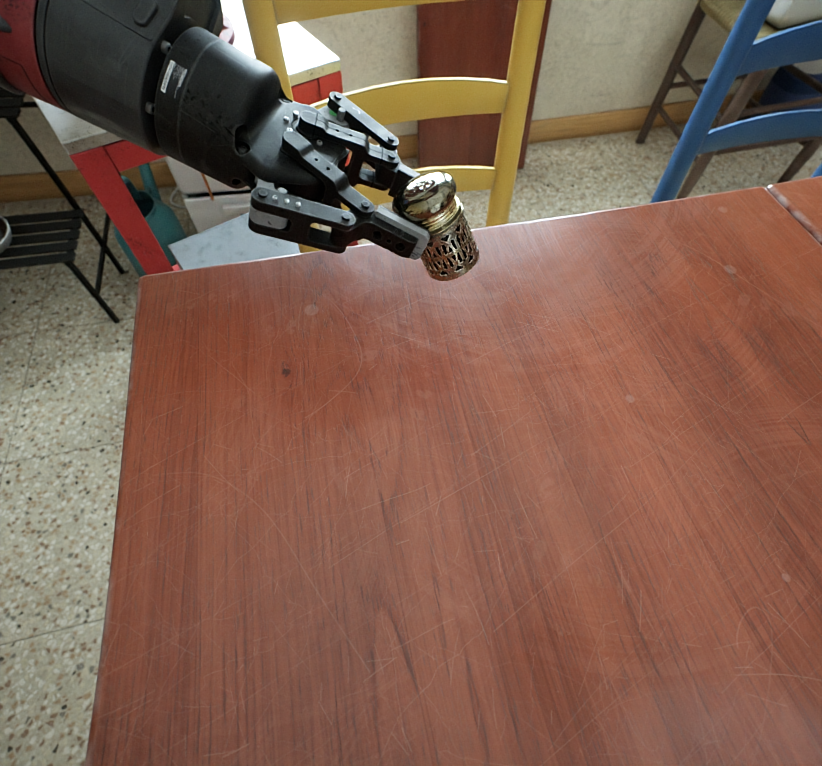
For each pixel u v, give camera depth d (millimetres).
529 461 346
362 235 302
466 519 323
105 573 1008
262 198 264
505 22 1406
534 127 1798
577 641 286
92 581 1000
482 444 352
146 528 315
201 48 266
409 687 272
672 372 389
